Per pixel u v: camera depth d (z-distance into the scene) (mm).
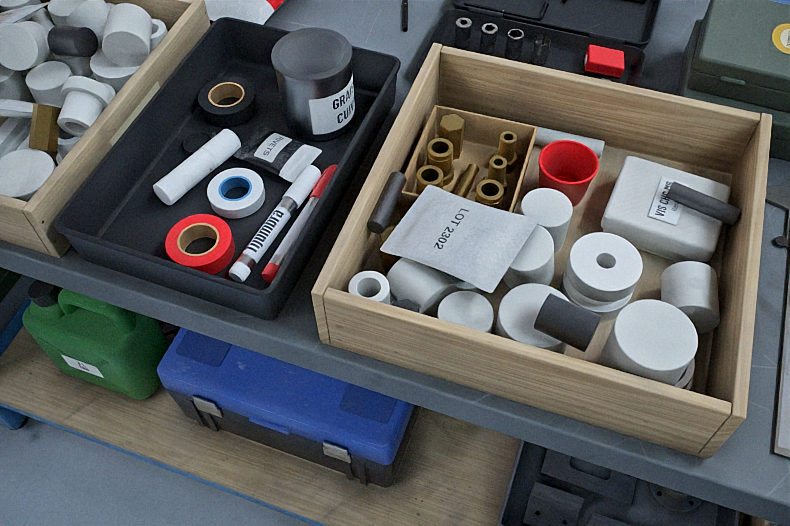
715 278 629
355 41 875
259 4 866
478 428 1302
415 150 713
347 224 617
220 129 792
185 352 1187
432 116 741
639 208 677
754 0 774
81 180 696
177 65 796
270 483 1250
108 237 711
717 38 740
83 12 781
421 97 720
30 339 1414
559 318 558
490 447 1282
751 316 562
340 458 1166
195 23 807
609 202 682
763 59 721
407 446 1284
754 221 614
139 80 739
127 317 1194
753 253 596
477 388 616
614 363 561
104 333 1211
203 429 1306
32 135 701
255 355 1185
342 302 576
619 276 615
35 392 1351
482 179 739
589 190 734
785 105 729
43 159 695
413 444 1286
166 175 755
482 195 674
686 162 750
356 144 707
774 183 743
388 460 1125
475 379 602
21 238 692
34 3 855
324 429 1118
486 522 1209
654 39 871
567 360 544
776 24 750
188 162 730
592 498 1228
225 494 1443
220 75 839
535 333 583
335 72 712
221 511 1425
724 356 580
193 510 1426
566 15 892
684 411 535
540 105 755
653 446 589
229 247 680
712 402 524
